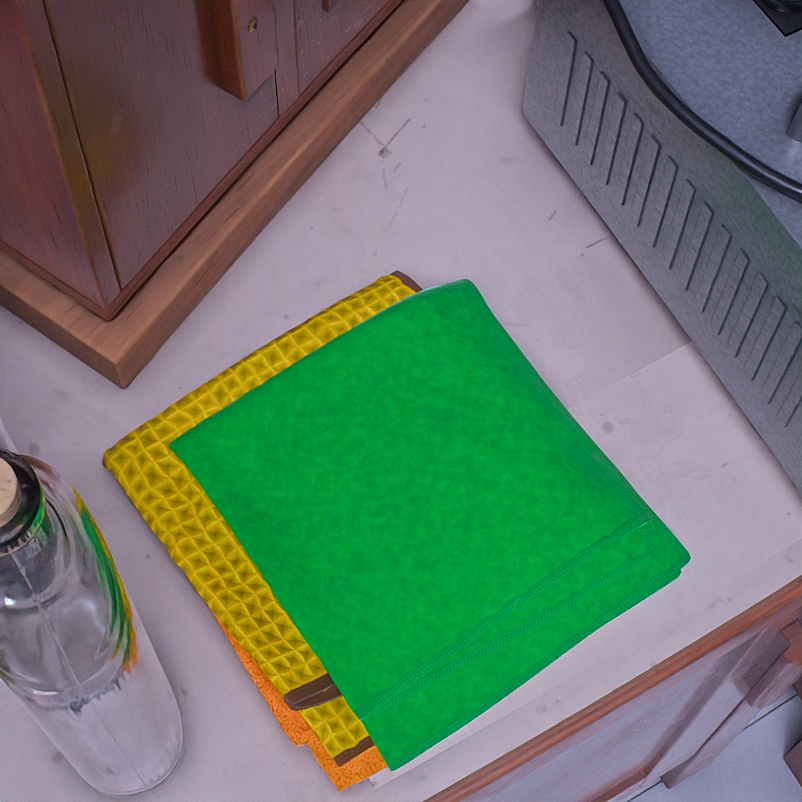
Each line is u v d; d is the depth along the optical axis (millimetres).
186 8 532
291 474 609
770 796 1418
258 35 569
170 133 576
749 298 580
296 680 566
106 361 629
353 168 700
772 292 563
